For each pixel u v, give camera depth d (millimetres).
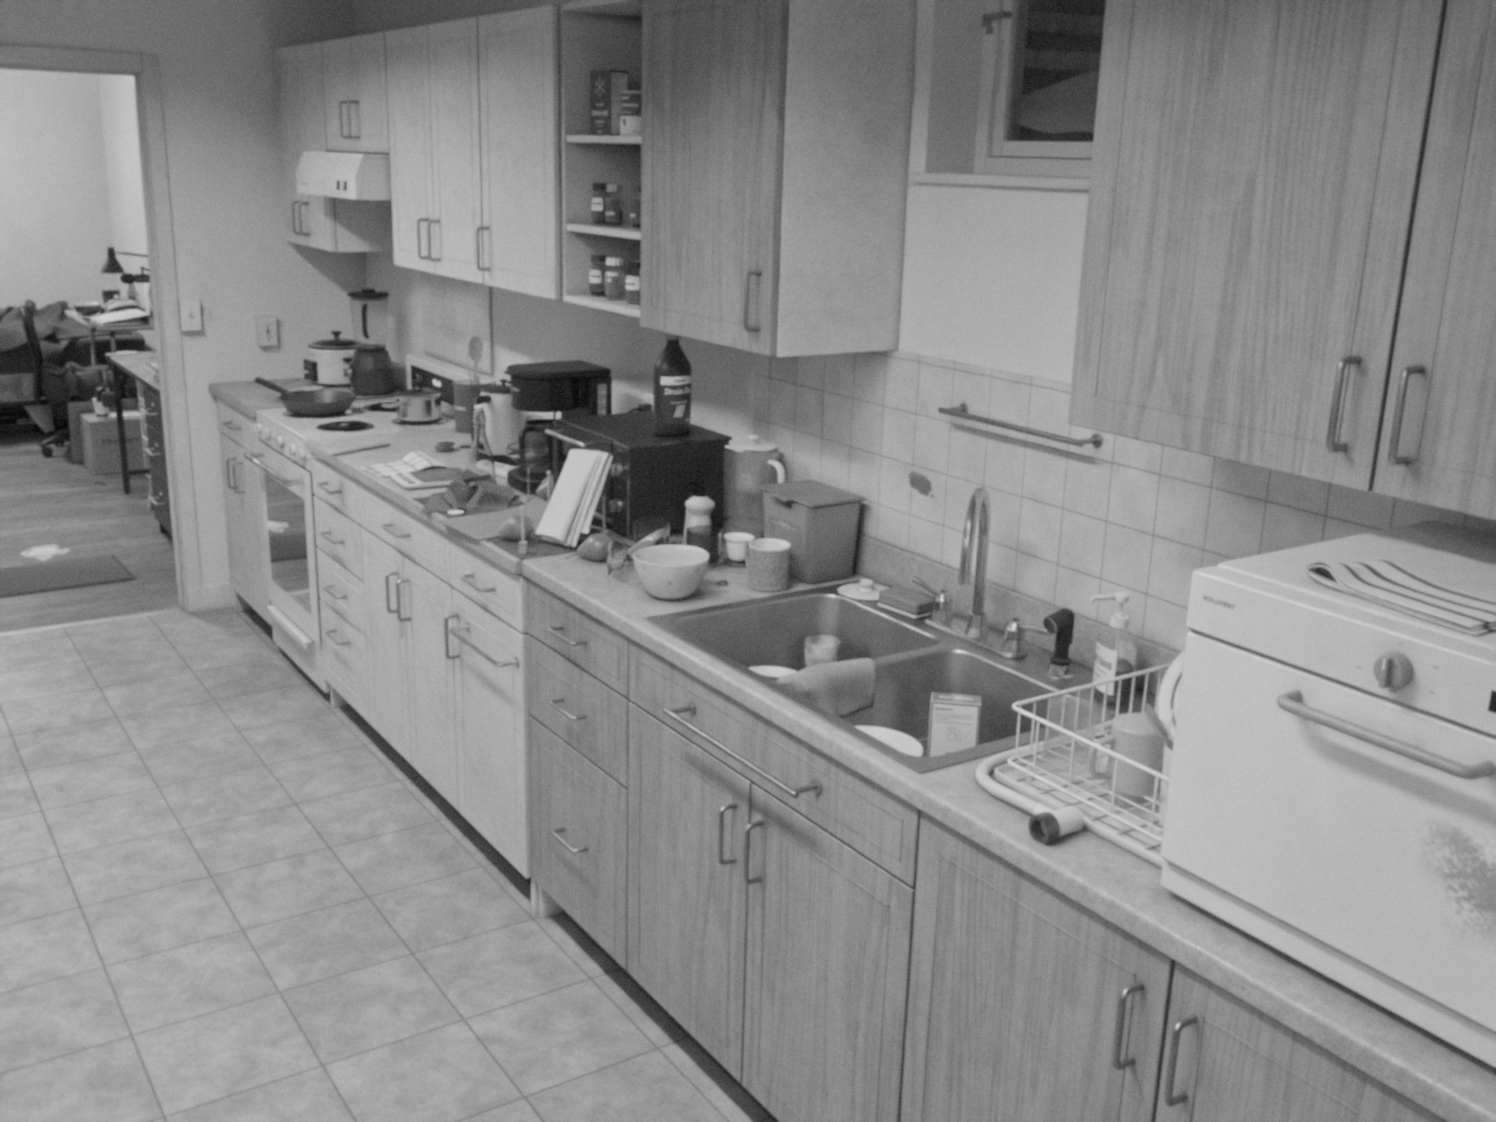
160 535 6683
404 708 4010
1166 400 1989
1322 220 1751
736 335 2882
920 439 2937
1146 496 2454
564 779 3176
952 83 2816
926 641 2767
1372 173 1688
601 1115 2742
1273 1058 1621
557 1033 2994
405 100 4196
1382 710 1485
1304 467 1818
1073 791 2080
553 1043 2960
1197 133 1888
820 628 3016
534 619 3199
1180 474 2386
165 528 6527
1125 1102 1829
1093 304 2078
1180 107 1905
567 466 3356
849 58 2725
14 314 9278
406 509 3748
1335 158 1726
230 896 3499
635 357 3916
